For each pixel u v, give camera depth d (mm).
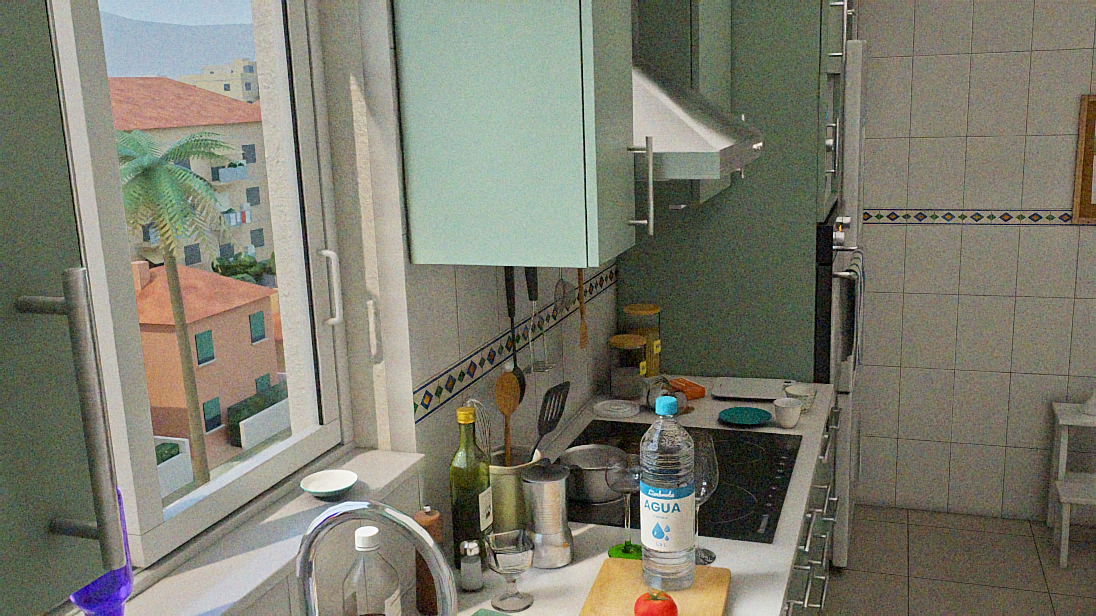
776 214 2733
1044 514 3924
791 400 2472
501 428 2112
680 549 1618
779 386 2717
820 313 2765
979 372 3890
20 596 545
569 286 2277
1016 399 3867
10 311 532
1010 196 3721
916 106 3761
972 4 3627
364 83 1621
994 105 3674
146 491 1287
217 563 1348
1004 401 3883
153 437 1297
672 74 2299
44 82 548
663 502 1599
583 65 1514
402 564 1703
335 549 1495
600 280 2771
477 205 1618
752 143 2070
